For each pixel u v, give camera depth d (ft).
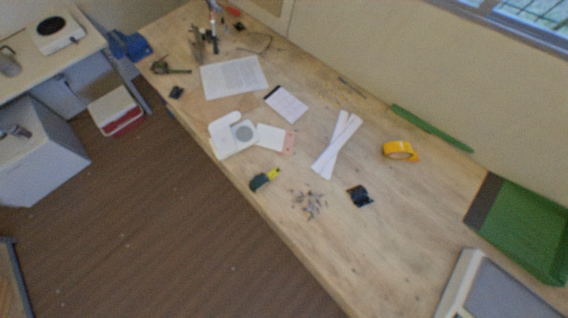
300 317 4.243
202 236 5.009
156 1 6.317
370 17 2.761
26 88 3.812
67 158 5.272
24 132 4.462
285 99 3.361
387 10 2.572
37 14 4.668
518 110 2.212
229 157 2.966
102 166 5.953
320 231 2.481
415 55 2.628
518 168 2.509
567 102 1.933
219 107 3.343
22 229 5.245
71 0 4.922
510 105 2.237
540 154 2.285
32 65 4.008
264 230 5.017
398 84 2.996
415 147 2.926
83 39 4.310
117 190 5.612
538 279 2.176
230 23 4.363
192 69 3.792
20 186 4.855
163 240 5.002
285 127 3.157
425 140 2.969
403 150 2.634
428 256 2.322
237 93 3.457
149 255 4.866
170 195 5.494
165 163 5.920
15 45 4.306
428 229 2.446
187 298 4.462
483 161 2.750
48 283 4.688
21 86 3.764
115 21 5.878
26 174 4.766
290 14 3.701
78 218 5.315
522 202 2.530
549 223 2.417
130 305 4.444
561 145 2.124
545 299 2.113
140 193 5.550
